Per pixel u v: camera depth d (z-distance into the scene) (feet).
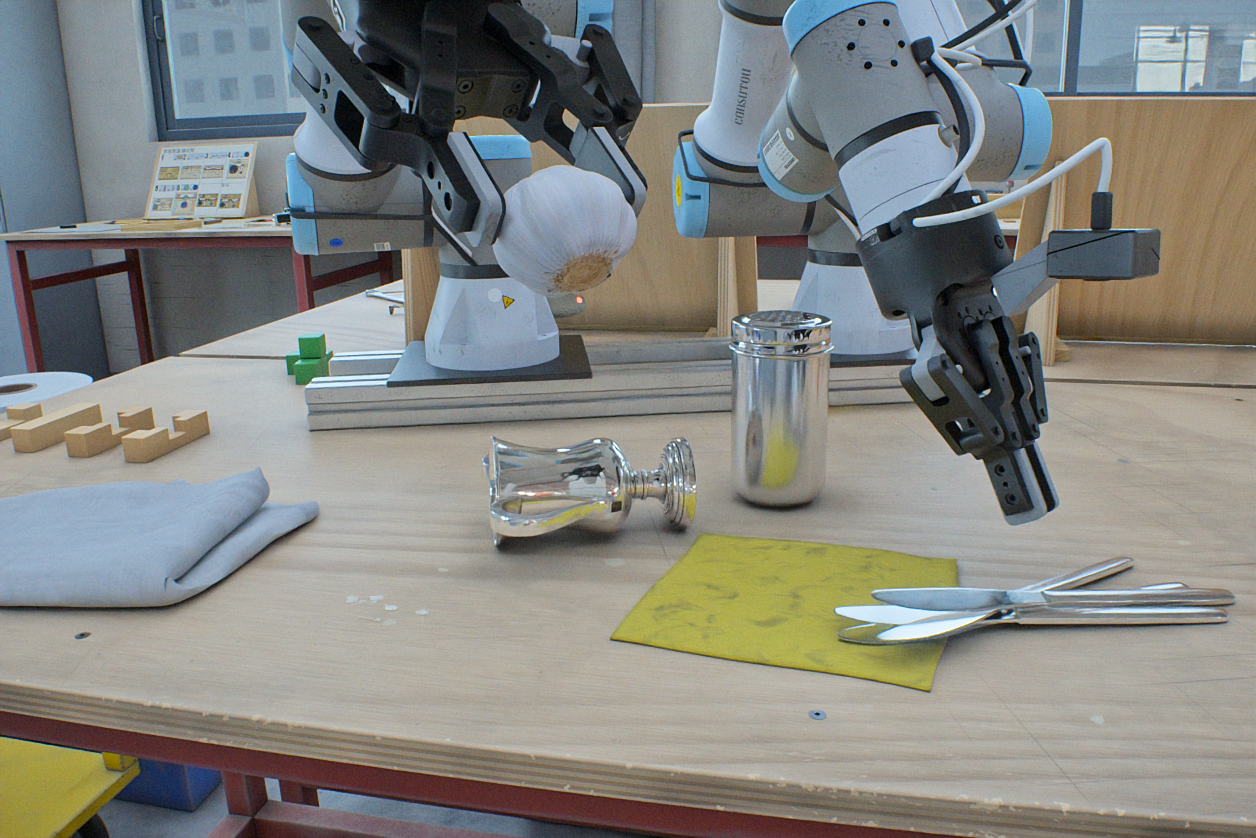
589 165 1.235
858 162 1.714
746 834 1.408
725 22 2.570
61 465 2.597
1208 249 3.492
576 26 1.787
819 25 1.720
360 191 2.673
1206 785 1.213
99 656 1.596
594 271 1.150
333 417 2.860
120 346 13.730
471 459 2.582
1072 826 1.189
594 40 1.345
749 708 1.425
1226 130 3.178
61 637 1.660
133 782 5.205
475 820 5.108
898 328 3.031
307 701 1.462
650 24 10.707
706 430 2.793
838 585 1.805
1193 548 1.923
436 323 2.963
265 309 13.067
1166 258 3.551
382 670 1.548
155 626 1.699
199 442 2.780
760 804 1.275
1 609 1.765
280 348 4.072
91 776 4.577
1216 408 2.902
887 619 1.606
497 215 1.081
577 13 1.772
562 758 1.322
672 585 1.817
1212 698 1.404
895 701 1.431
